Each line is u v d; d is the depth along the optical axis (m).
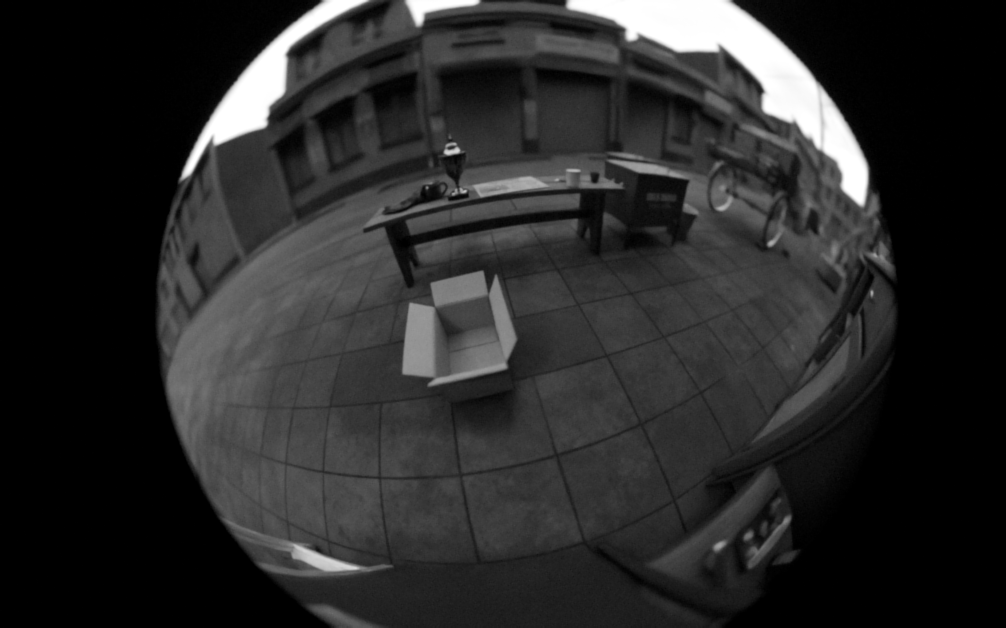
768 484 0.197
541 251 1.420
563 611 0.094
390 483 0.524
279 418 0.596
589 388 0.768
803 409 0.231
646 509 0.447
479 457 0.614
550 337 0.941
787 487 0.163
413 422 0.692
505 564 0.325
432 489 0.530
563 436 0.654
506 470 0.585
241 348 0.895
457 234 1.229
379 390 0.776
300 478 0.433
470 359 0.873
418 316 0.762
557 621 0.074
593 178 1.111
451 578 0.229
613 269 1.257
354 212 2.877
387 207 1.005
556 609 0.102
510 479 0.564
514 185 1.094
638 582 0.155
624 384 0.765
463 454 0.620
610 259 1.333
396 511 0.457
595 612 0.078
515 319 1.021
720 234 1.695
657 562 0.179
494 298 0.801
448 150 0.834
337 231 2.305
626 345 0.887
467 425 0.692
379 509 0.448
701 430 0.590
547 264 1.312
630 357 0.844
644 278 1.192
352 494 0.462
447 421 0.701
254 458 0.376
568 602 0.115
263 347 0.919
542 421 0.696
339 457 0.552
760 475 0.229
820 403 0.158
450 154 0.824
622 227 1.666
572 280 1.197
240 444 0.375
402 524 0.427
